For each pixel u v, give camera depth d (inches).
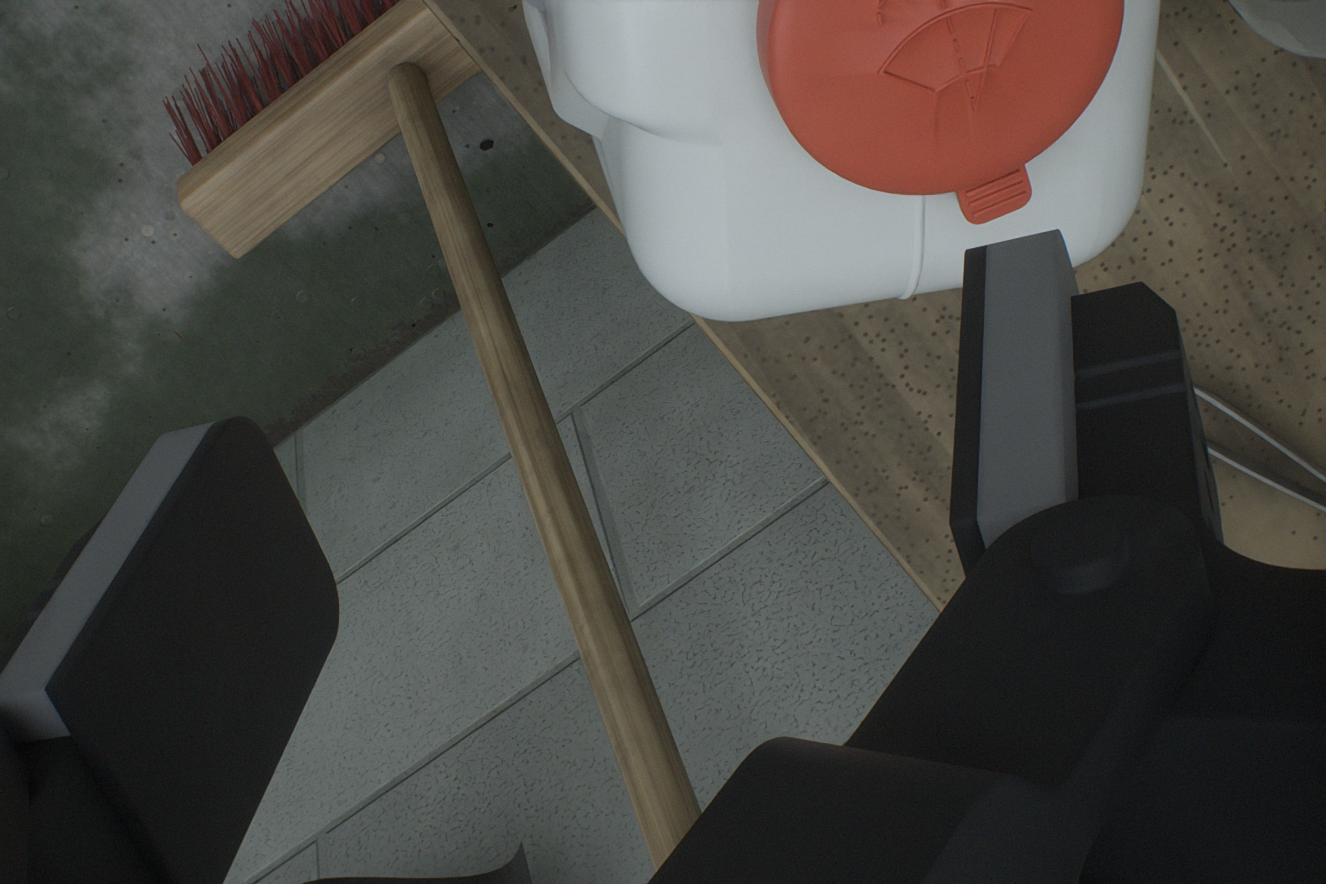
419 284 58.41
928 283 13.04
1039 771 3.57
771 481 43.52
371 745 46.02
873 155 11.60
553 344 53.85
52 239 55.84
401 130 47.76
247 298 57.72
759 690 39.03
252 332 58.28
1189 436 4.67
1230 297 21.33
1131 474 4.62
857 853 3.27
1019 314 5.13
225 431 6.23
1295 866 3.93
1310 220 21.03
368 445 56.49
